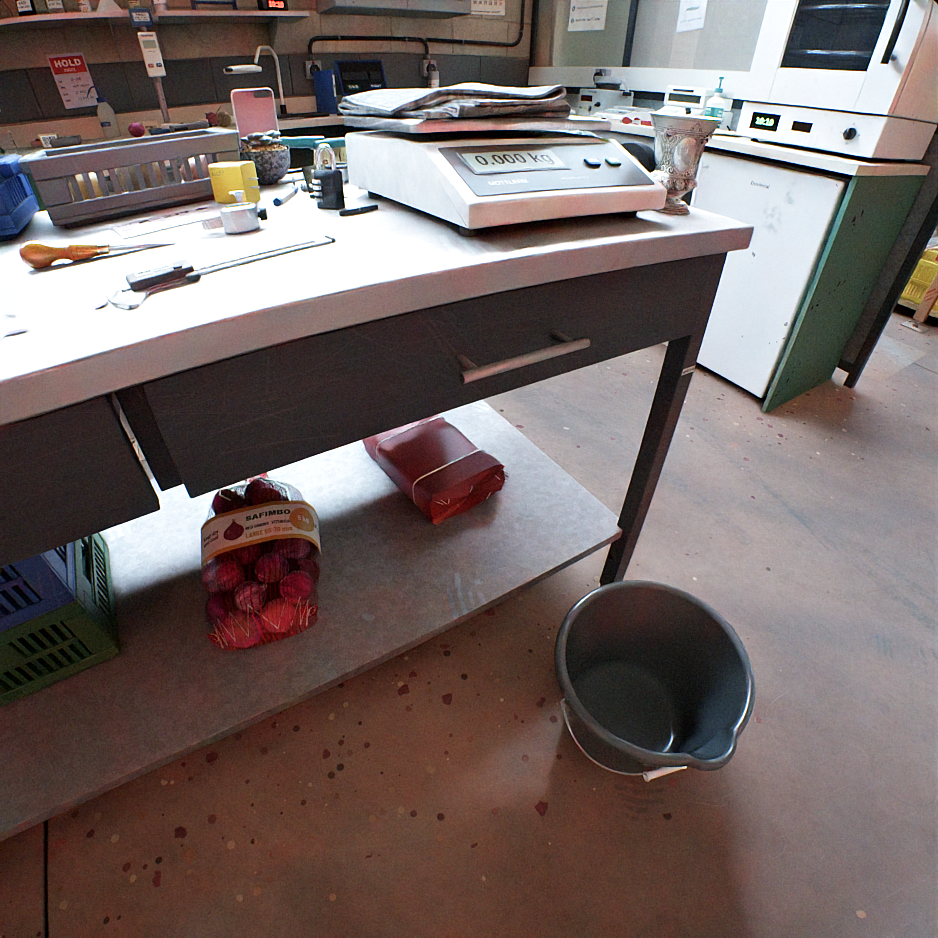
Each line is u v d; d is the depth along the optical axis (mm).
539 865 760
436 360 513
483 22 2618
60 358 318
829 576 1227
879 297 1795
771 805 817
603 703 983
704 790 845
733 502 1449
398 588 941
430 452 1124
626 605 952
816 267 1508
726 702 803
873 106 1245
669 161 628
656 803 832
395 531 1053
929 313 2604
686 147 602
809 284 1545
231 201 705
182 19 1857
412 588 941
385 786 860
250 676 792
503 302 515
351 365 463
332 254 480
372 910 706
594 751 834
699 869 745
